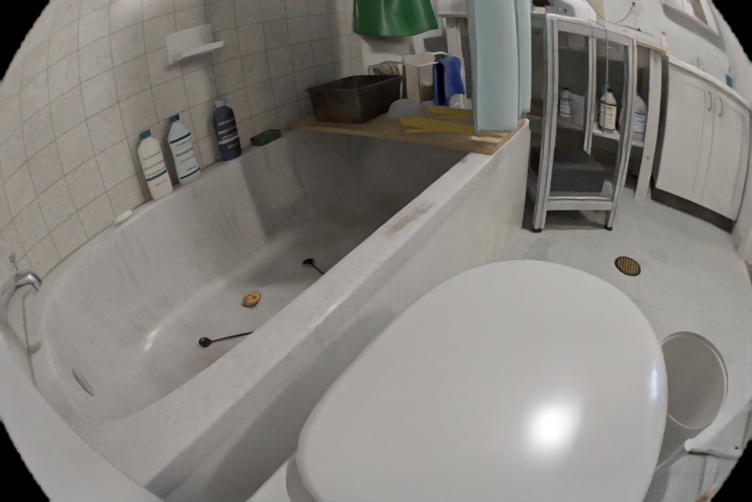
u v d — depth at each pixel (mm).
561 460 259
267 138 1102
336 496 263
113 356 710
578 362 348
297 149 1213
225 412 351
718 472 336
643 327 371
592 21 870
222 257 1049
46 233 597
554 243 1296
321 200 1343
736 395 530
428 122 1044
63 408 312
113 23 557
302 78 1216
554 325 398
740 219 1070
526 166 1228
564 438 278
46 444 61
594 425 280
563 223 1403
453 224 752
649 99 1202
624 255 1189
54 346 444
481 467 271
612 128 1476
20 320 435
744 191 1009
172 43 750
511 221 1217
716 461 388
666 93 1173
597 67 1631
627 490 208
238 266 1090
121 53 632
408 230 614
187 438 315
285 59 1120
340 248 1167
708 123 1031
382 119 1135
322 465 291
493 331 405
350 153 1401
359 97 1046
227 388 375
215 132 1001
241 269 1093
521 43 857
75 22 432
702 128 1079
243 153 1062
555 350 368
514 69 752
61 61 464
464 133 953
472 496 248
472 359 376
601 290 438
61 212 632
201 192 951
